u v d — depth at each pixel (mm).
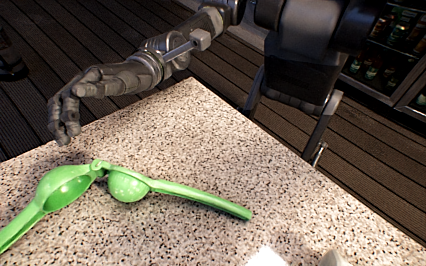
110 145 420
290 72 800
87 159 400
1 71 1833
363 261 331
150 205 358
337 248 338
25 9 2552
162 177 388
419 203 1474
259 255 326
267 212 363
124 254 317
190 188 346
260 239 338
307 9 576
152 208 356
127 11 2702
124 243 325
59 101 326
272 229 348
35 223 319
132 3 2828
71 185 357
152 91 1938
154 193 370
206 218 351
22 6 2580
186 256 319
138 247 323
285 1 603
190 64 2186
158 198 366
